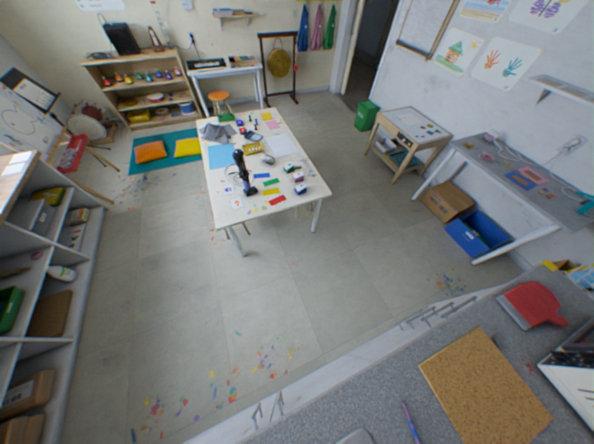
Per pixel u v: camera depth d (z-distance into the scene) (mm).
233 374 1195
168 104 2825
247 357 1247
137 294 1440
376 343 1038
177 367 1203
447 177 1974
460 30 1586
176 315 1370
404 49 2043
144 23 2150
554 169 1337
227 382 1171
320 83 3468
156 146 2338
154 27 2202
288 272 1582
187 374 1186
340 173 2298
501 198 1670
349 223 1886
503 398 518
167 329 1319
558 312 657
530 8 1224
